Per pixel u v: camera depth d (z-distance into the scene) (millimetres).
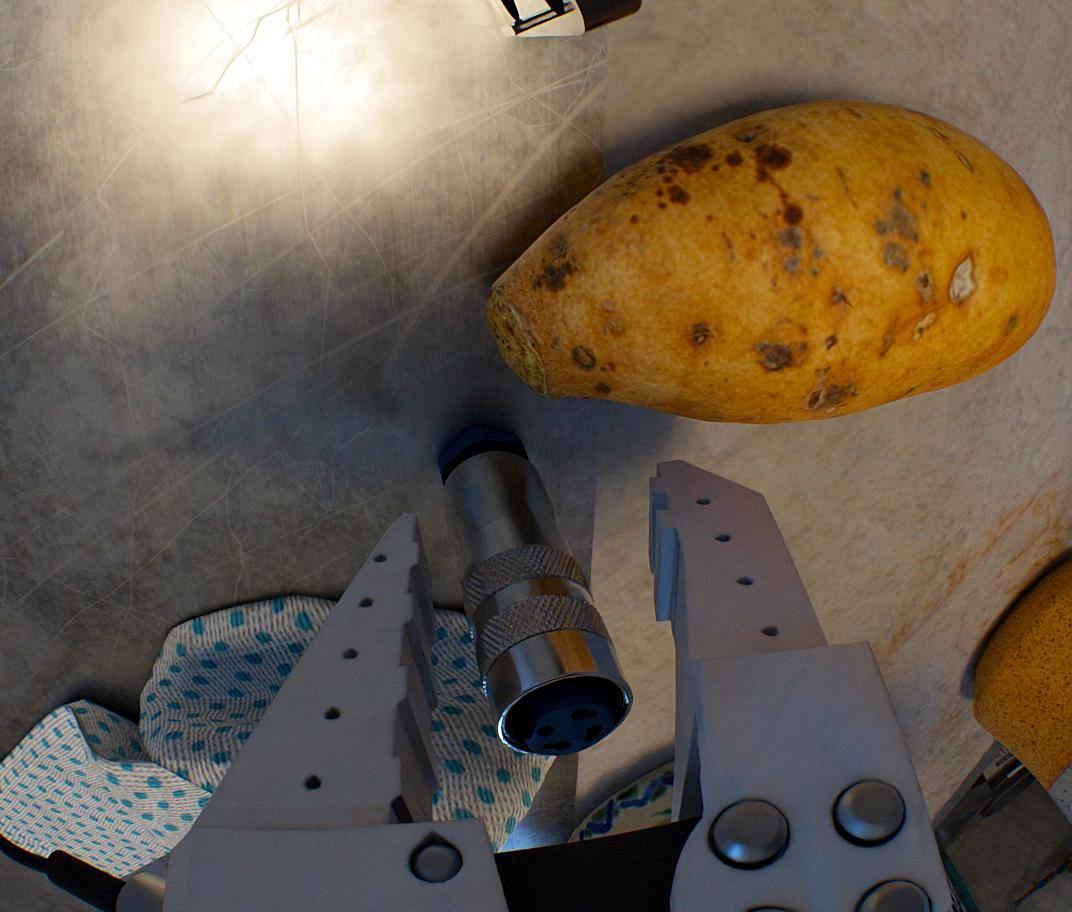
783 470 160
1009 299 85
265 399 122
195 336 113
